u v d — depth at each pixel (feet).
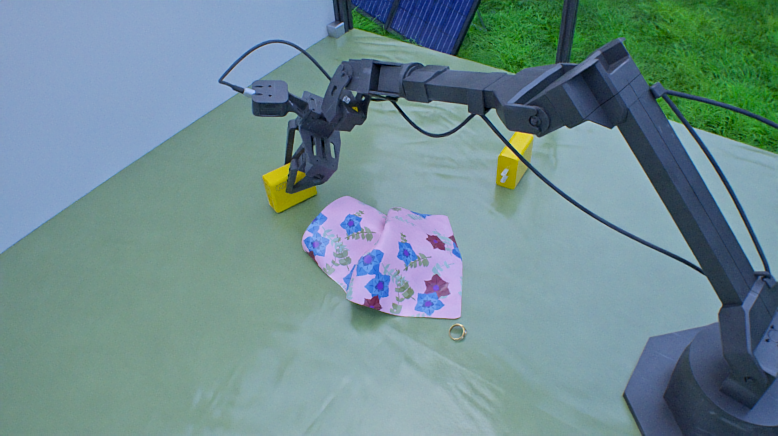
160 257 2.708
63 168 2.914
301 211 2.887
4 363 2.305
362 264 2.326
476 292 2.458
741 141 6.841
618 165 3.010
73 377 2.245
